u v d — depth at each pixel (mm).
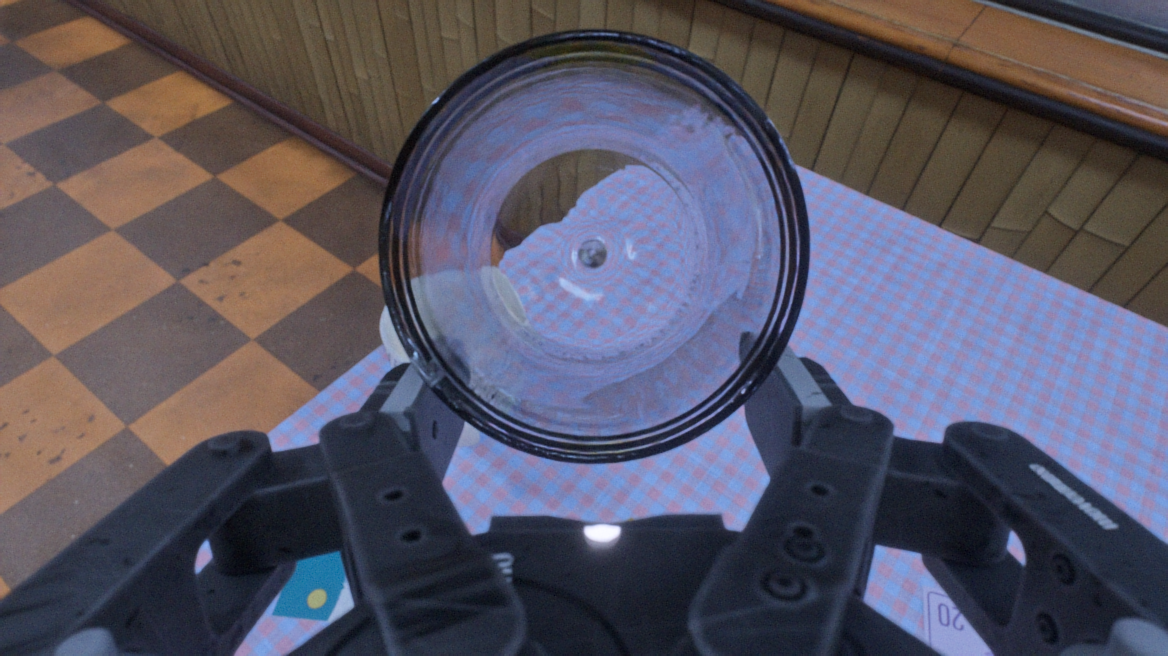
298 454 111
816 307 601
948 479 100
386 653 59
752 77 1055
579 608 72
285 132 2113
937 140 943
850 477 84
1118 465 509
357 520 77
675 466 490
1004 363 569
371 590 64
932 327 592
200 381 1493
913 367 561
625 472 485
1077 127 812
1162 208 833
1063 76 787
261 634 404
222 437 103
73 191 1886
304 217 1860
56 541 1248
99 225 1801
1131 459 513
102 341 1551
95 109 2147
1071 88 777
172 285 1674
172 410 1441
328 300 1666
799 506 78
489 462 485
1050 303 618
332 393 518
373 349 1573
